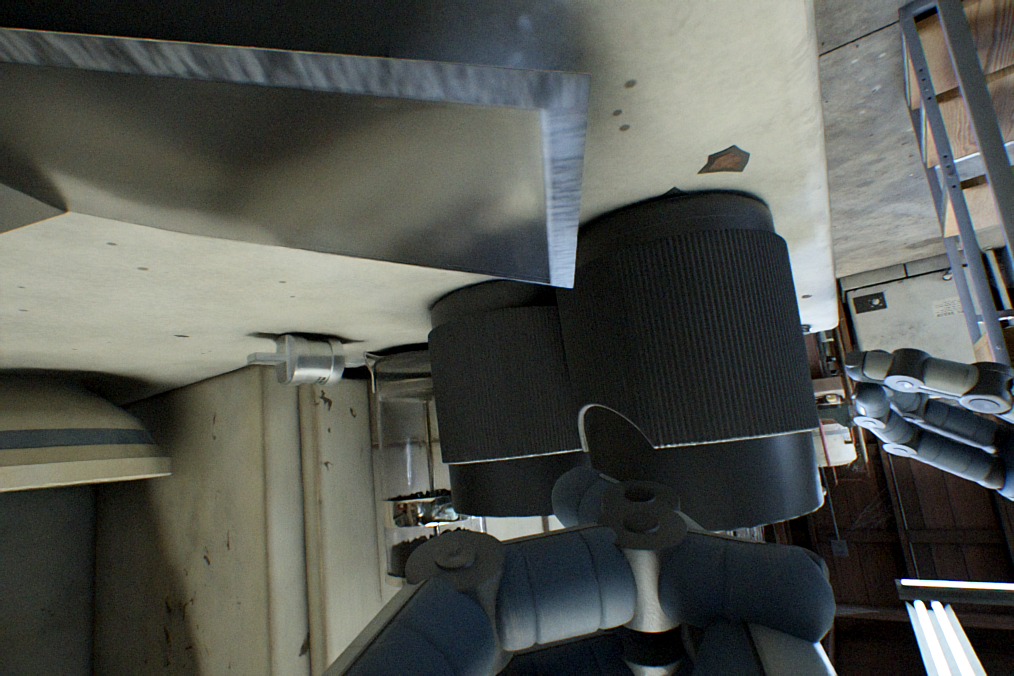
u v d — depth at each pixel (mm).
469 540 92
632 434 168
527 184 75
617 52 103
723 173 160
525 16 92
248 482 353
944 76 1411
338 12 87
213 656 360
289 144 76
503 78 55
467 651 73
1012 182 691
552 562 85
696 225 165
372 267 205
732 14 97
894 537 4025
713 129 135
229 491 366
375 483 404
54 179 112
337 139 72
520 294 232
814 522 4368
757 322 159
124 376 356
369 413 405
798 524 4433
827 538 4270
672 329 160
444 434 243
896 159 2007
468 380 231
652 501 120
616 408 169
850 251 3146
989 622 3656
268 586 331
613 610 85
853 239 2923
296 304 241
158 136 81
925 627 2617
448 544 92
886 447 331
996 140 704
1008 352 1092
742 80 116
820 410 2968
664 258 163
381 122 66
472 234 99
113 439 320
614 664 92
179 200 111
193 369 359
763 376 156
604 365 174
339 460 372
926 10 1214
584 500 131
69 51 64
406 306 264
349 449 381
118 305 216
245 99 66
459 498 238
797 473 158
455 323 237
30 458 277
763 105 127
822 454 3843
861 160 1982
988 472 308
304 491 360
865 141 1841
